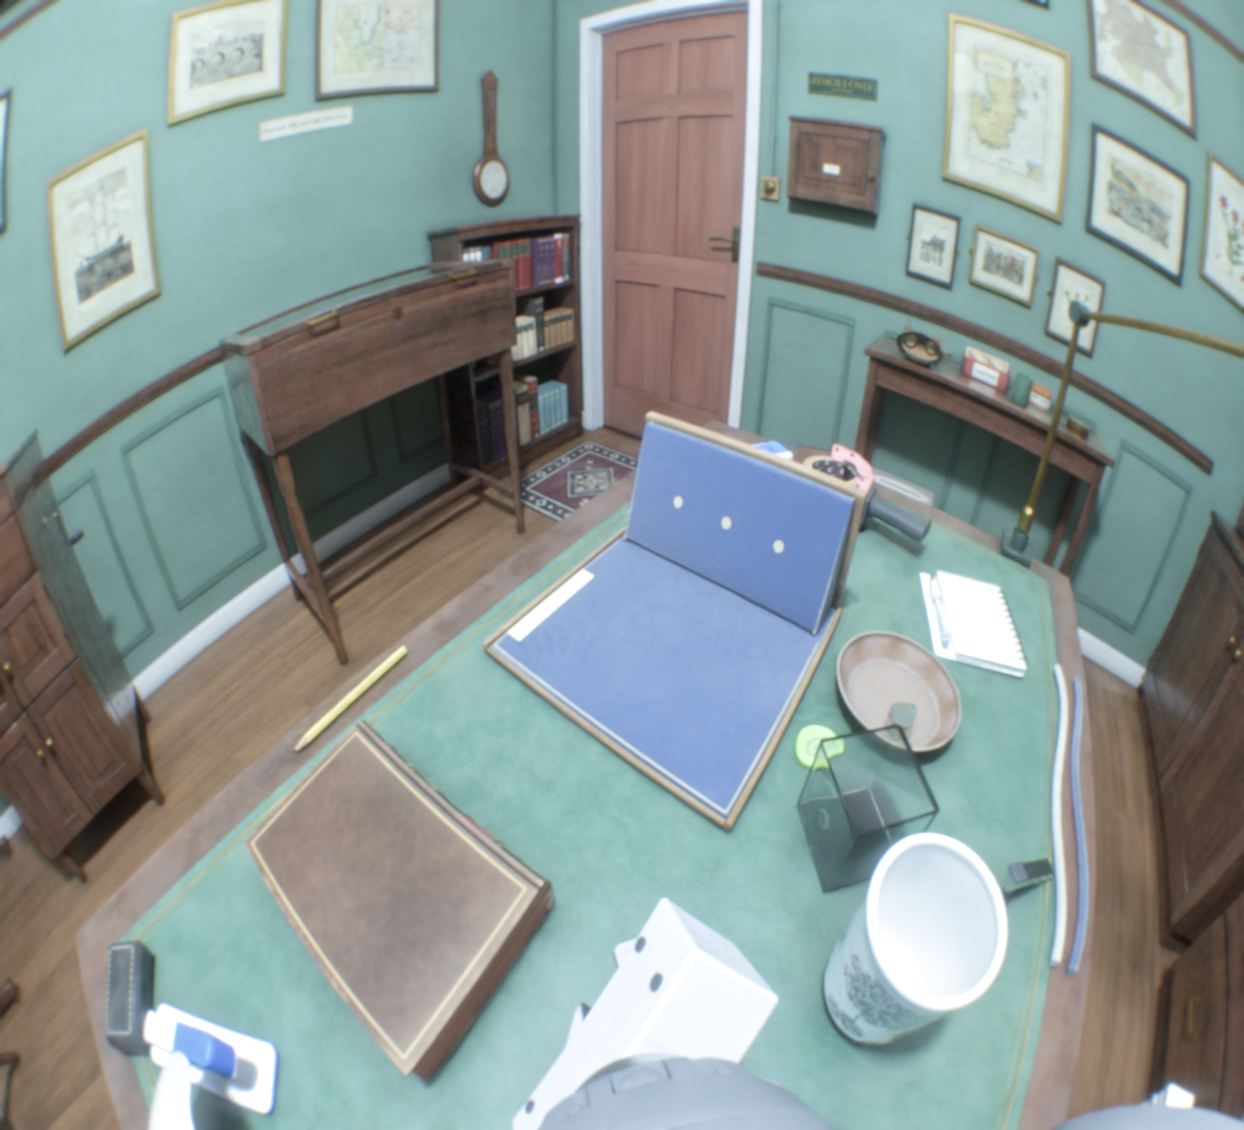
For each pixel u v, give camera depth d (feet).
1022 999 0.826
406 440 7.364
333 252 5.192
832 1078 0.807
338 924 0.902
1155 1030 1.745
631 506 2.168
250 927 0.948
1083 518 4.058
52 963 1.659
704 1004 0.458
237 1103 0.606
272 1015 0.802
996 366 4.704
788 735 1.512
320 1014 0.843
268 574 5.933
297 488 5.992
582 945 1.061
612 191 7.500
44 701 2.063
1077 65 2.330
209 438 4.611
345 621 5.706
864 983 0.738
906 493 5.942
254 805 1.221
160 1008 0.667
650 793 1.371
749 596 1.916
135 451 3.722
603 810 1.330
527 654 1.715
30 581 1.833
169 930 0.851
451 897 0.993
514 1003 0.949
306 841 1.036
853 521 1.712
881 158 4.606
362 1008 0.779
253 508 5.452
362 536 7.111
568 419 9.390
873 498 2.324
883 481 6.145
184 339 3.877
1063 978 0.825
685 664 1.694
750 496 1.856
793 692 1.602
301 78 3.616
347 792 1.156
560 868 1.203
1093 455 3.691
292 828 1.054
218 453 4.786
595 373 9.330
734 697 1.590
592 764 1.438
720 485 1.919
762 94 5.137
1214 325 2.428
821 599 1.753
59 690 2.223
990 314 4.721
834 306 6.055
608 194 7.572
